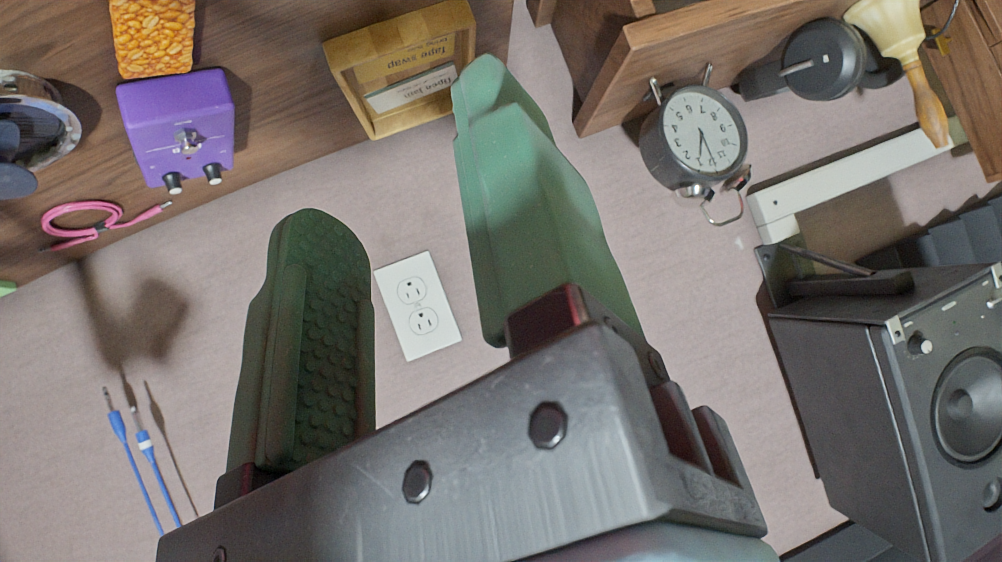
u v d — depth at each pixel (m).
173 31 0.271
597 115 0.538
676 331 0.634
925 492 0.410
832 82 0.462
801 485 0.640
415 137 0.619
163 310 0.594
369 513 0.059
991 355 0.417
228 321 0.599
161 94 0.319
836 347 0.477
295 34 0.349
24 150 0.302
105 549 0.579
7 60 0.238
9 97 0.239
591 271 0.081
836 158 0.655
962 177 0.669
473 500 0.052
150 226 0.576
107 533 0.580
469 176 0.093
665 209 0.637
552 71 0.633
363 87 0.455
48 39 0.243
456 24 0.381
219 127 0.358
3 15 0.206
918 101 0.463
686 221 0.639
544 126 0.120
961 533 0.409
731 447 0.079
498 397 0.055
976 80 0.530
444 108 0.542
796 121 0.653
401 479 0.059
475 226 0.086
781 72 0.504
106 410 0.585
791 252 0.616
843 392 0.489
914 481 0.420
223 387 0.596
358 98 0.471
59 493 0.577
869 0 0.445
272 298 0.120
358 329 0.133
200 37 0.308
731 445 0.080
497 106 0.099
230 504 0.078
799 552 0.627
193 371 0.594
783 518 0.638
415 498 0.056
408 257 0.615
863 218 0.656
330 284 0.133
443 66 0.474
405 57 0.430
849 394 0.481
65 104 0.304
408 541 0.054
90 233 0.500
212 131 0.360
